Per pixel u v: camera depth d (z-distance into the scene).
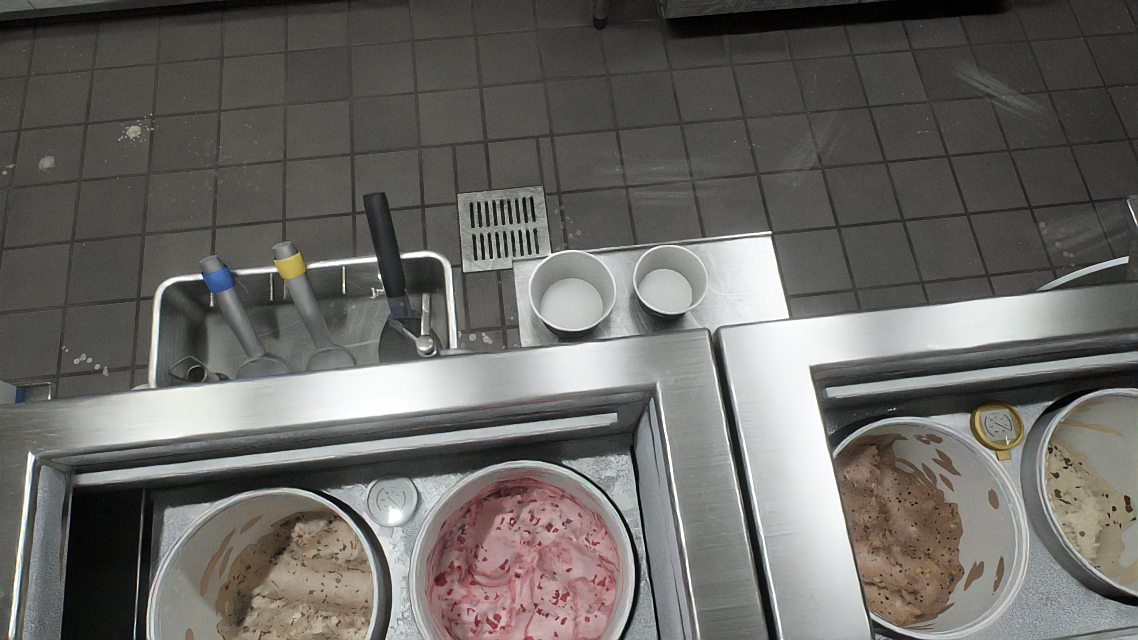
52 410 0.678
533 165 1.777
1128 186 1.798
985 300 0.736
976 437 0.891
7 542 0.638
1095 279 1.221
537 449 0.879
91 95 1.818
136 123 1.792
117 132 1.782
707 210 1.747
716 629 0.629
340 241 1.699
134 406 0.681
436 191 1.748
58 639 0.667
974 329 0.726
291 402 0.686
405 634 0.807
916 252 1.724
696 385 0.700
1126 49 1.939
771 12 1.951
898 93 1.873
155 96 1.820
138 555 0.820
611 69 1.876
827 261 1.710
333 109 1.818
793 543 0.654
